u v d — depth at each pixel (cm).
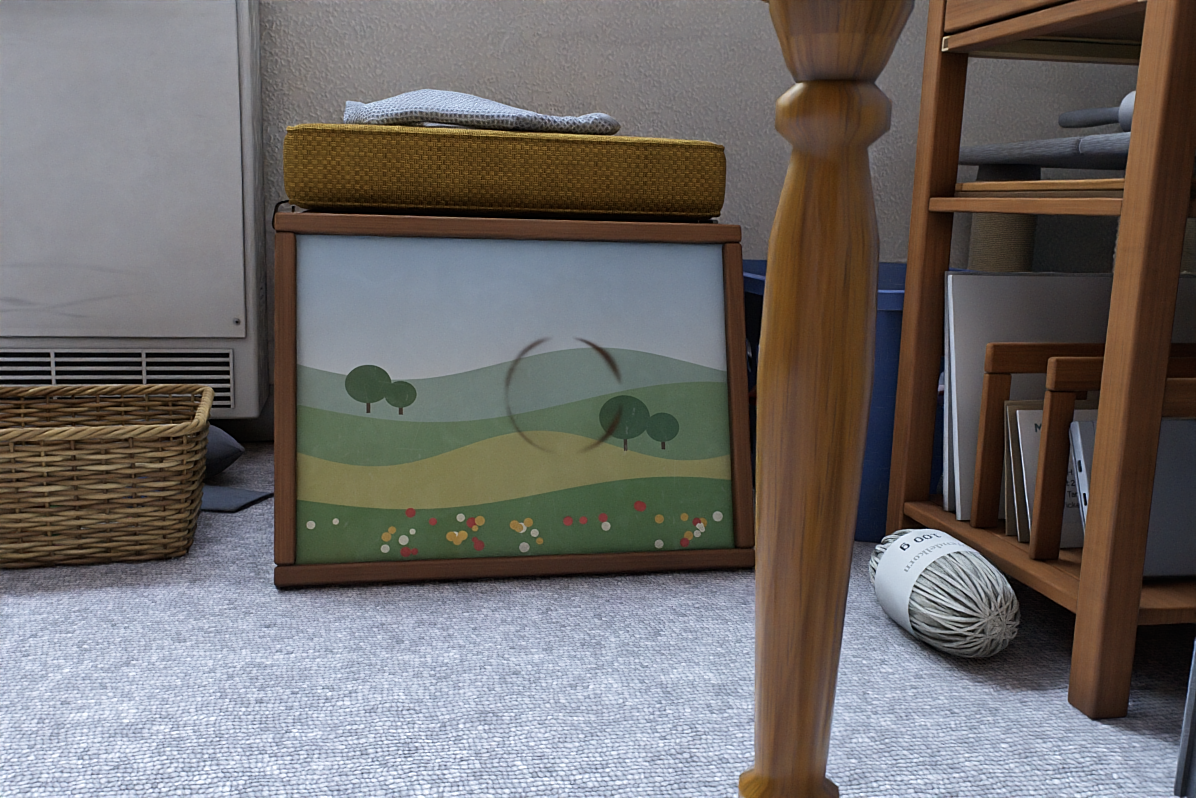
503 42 148.4
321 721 70.6
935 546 85.1
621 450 101.0
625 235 102.3
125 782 63.0
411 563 95.2
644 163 107.0
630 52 152.0
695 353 103.5
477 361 99.2
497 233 99.9
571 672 78.9
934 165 94.4
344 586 94.9
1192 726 62.8
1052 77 165.2
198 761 65.4
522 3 148.0
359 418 96.6
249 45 126.9
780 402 32.1
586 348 101.4
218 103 126.3
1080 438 80.6
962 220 166.3
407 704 73.3
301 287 96.8
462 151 103.3
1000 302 95.3
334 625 86.3
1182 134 67.9
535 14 148.6
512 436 99.1
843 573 33.1
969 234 166.9
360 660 80.0
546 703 74.0
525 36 148.8
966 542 89.3
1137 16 83.3
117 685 75.1
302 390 95.9
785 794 34.3
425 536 96.6
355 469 96.0
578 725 71.0
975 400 94.2
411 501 96.7
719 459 102.8
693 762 66.8
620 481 100.7
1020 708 75.7
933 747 69.7
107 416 114.3
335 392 96.4
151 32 123.6
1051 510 83.1
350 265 97.9
